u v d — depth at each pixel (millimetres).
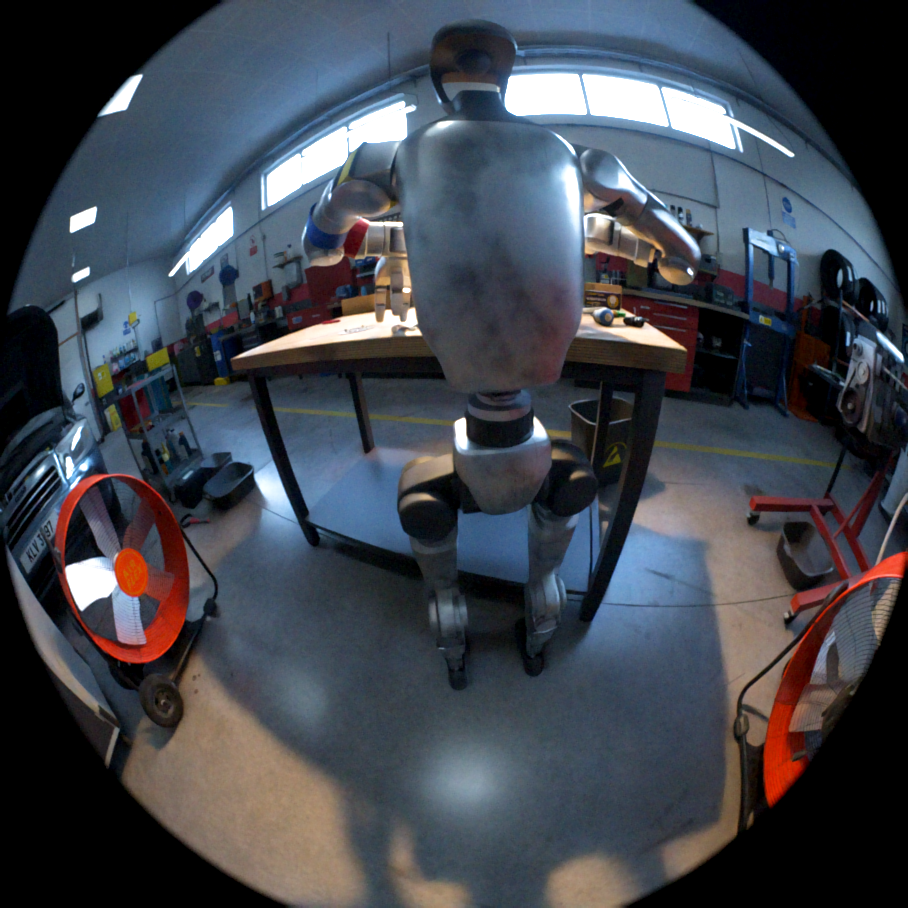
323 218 307
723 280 2030
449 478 414
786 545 662
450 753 527
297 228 3488
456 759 510
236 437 2419
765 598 616
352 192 246
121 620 406
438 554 500
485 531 1056
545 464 381
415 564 1155
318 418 2571
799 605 402
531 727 572
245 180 3278
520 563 914
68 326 1929
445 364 312
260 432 2450
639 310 2105
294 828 229
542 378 324
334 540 1285
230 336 4134
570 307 288
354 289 3106
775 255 1329
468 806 379
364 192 247
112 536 484
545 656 766
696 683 511
